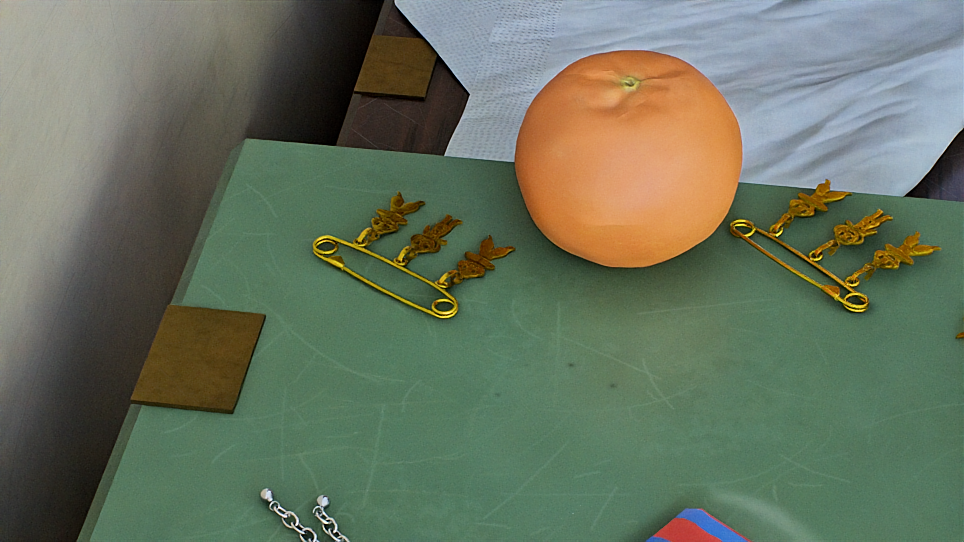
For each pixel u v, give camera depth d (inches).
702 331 25.71
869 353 25.41
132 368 32.21
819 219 27.25
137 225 31.79
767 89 35.52
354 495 23.73
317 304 26.09
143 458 24.18
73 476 29.85
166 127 32.83
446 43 37.16
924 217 27.27
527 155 25.98
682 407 24.75
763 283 26.35
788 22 37.48
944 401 24.81
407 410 24.71
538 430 24.46
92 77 29.07
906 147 34.05
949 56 35.30
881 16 37.60
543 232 26.27
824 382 25.05
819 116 34.81
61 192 28.24
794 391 24.94
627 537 23.28
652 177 25.31
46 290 28.00
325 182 27.84
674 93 25.64
